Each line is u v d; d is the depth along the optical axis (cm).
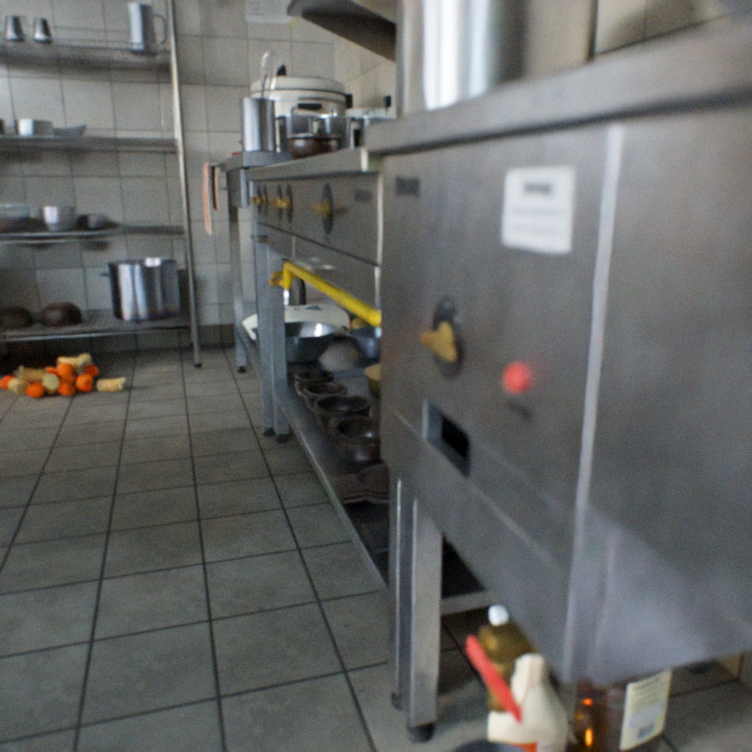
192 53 300.5
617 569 44.6
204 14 297.9
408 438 75.5
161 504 166.7
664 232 34.1
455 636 117.7
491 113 46.5
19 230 271.8
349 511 124.2
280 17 307.0
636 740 89.6
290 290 308.1
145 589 131.5
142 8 272.1
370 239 83.5
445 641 116.4
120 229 299.0
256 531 153.6
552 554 47.3
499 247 51.2
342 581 134.2
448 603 98.3
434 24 94.1
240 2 300.8
